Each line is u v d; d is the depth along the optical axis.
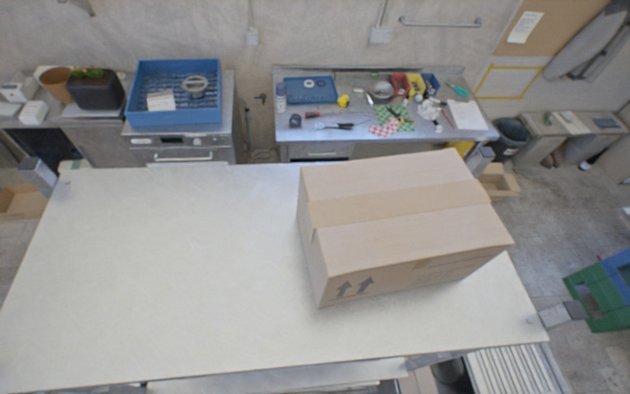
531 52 2.400
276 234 0.630
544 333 0.555
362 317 0.550
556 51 2.414
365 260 0.439
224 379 1.111
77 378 0.471
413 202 0.501
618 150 3.041
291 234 0.633
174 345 0.505
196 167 0.713
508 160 3.149
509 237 0.477
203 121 1.808
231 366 0.493
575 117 2.914
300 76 2.328
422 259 0.449
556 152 3.142
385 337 0.533
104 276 0.560
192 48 2.144
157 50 2.133
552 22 2.214
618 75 2.690
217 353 0.502
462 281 0.600
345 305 0.559
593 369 2.100
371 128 2.052
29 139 2.219
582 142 2.988
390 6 2.035
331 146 2.050
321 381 1.127
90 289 0.545
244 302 0.551
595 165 3.206
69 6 1.863
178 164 1.975
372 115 2.134
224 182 0.695
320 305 0.536
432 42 2.273
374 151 2.796
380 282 0.495
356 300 0.566
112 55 2.132
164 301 0.542
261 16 2.012
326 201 0.491
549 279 2.451
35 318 0.513
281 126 2.013
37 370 0.473
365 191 0.508
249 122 2.673
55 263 0.567
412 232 0.470
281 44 2.179
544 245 2.624
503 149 2.885
